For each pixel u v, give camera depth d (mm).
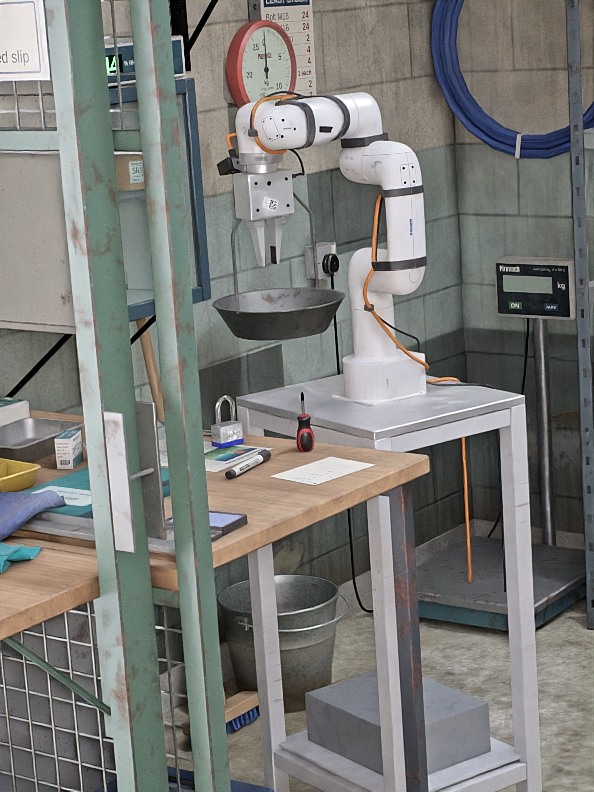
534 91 5381
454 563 5396
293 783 4282
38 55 2777
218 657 2858
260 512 3101
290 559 5090
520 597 3724
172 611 4729
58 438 3443
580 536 5592
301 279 5039
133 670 2832
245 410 3786
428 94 5441
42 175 3900
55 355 4337
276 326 4455
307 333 4493
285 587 4867
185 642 2846
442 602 5141
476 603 5081
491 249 5571
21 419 3680
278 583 4867
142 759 2863
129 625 2817
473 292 5638
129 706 2833
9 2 2788
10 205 3970
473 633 5133
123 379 2766
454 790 3697
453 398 3672
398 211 3534
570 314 5312
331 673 4761
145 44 2651
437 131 5491
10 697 3565
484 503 5772
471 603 5090
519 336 5577
